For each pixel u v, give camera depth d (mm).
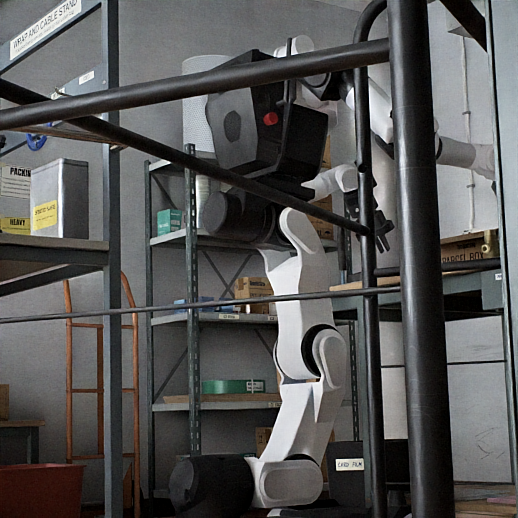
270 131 2816
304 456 2774
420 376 737
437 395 734
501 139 371
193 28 5531
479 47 5755
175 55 5442
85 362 4914
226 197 2765
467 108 5776
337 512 2883
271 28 5833
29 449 4239
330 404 2840
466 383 5671
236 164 2870
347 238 5365
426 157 760
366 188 2062
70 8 2509
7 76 4889
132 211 5169
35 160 4911
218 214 2771
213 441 5252
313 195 2917
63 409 4819
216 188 5474
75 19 2487
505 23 373
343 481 3471
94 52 5171
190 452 4709
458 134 5838
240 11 5725
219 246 5388
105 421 2222
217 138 2927
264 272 5575
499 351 5503
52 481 2172
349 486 3448
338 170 3256
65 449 4798
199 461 2618
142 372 5078
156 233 5230
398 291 765
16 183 4839
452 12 920
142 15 5360
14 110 933
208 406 4760
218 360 5335
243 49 5701
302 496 2711
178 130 5389
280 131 2836
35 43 2661
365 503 3255
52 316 896
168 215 5088
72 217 2239
